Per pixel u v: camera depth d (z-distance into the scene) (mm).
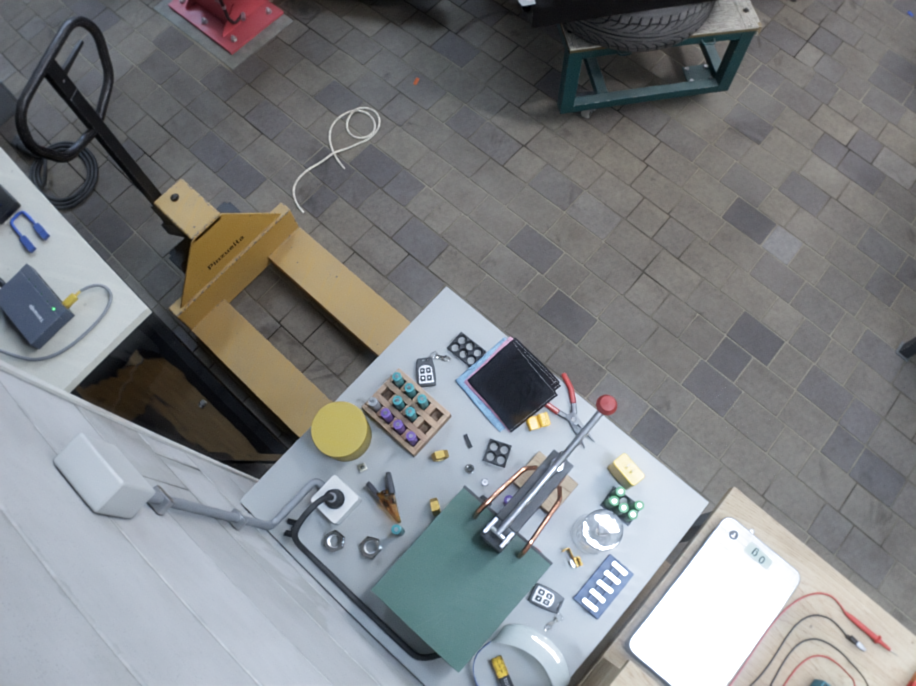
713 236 2485
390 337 2289
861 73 2732
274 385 2242
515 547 1164
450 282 2445
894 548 2089
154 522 816
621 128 2649
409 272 2462
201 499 1123
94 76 2822
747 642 1213
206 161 2648
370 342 2285
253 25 2863
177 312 2204
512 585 1143
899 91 2698
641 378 2308
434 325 1474
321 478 1369
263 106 2730
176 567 744
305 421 2199
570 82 2371
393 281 2451
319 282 2363
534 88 2724
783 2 2871
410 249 2494
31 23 2956
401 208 2551
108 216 2578
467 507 1189
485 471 1366
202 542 915
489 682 1231
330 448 1310
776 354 2326
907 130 2630
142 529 758
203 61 2825
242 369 2263
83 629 465
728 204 2526
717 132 2637
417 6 2890
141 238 2542
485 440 1387
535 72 2752
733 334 2352
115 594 559
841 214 2504
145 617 569
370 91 2739
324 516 1343
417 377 1422
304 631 939
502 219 2525
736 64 2415
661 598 1274
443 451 1352
